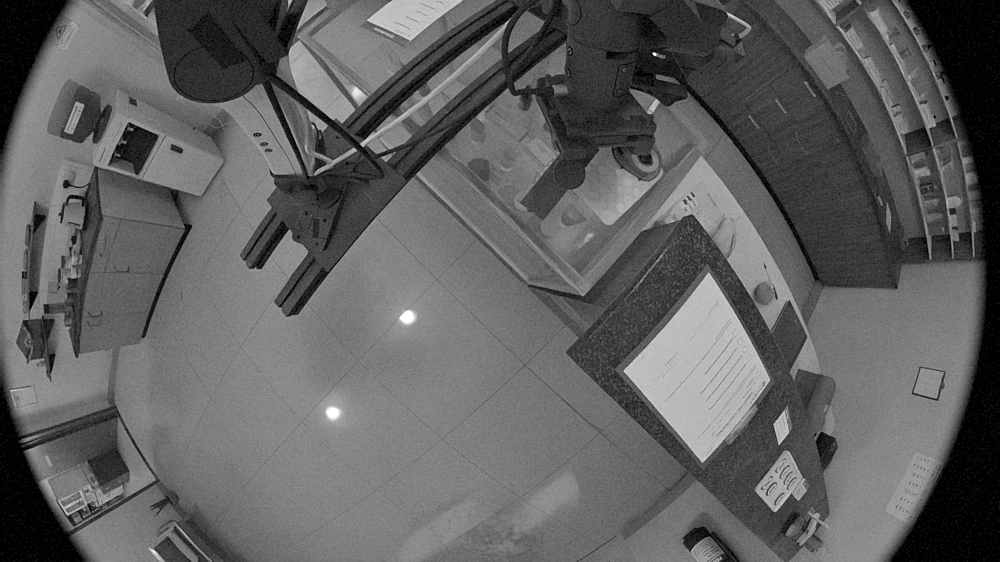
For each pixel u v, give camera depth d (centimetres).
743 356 41.4
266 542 145.3
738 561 61.5
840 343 101.3
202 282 150.0
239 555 144.1
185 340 149.1
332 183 42.5
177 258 150.4
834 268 121.0
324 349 149.4
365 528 146.7
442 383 149.0
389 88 48.5
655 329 41.7
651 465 147.8
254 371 148.9
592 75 19.9
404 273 150.2
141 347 148.7
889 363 54.6
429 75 50.7
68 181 46.5
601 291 52.8
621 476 147.7
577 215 65.2
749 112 119.6
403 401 148.8
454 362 149.3
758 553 59.7
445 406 148.8
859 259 94.7
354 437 148.3
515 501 147.5
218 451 147.3
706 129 152.1
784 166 121.5
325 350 149.3
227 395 148.5
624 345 42.0
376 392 148.9
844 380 84.3
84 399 94.8
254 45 10.0
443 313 149.8
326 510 146.9
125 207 90.5
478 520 147.1
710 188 74.7
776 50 75.0
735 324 41.6
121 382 147.7
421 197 150.9
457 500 147.5
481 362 149.3
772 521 40.7
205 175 140.8
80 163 53.1
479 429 148.5
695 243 42.3
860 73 47.4
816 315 134.6
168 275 150.1
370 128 50.3
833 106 65.8
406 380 149.1
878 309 78.5
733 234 69.8
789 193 130.2
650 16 13.0
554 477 147.8
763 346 41.9
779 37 67.0
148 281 127.9
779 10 67.0
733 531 84.6
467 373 149.2
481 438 148.4
